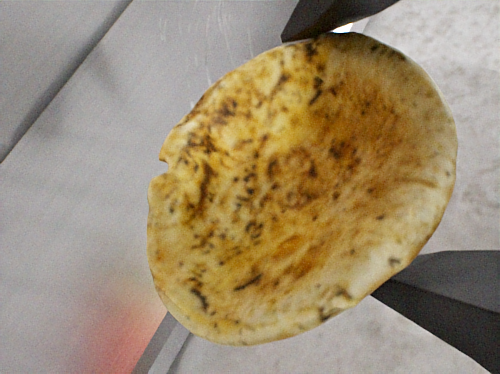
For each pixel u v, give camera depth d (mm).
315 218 157
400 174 149
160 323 250
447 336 143
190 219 165
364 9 159
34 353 253
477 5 340
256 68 175
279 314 143
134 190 288
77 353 250
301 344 259
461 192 282
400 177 148
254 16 334
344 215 152
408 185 146
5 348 257
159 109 312
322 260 147
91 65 338
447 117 149
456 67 321
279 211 164
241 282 158
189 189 166
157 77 324
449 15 340
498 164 286
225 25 335
